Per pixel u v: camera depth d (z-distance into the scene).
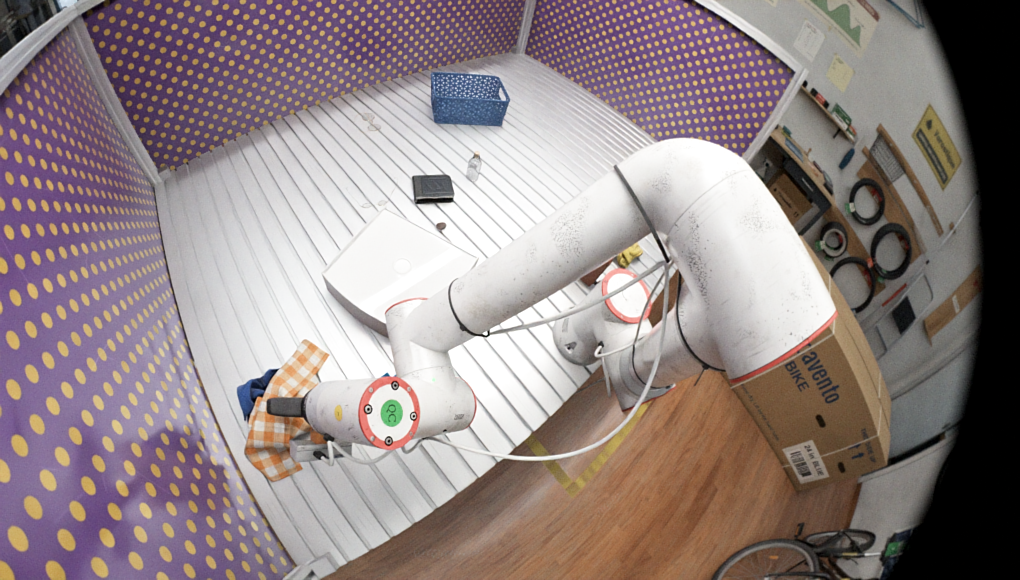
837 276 1.420
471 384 0.683
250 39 0.882
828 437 0.675
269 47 0.943
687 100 1.010
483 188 0.991
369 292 0.712
